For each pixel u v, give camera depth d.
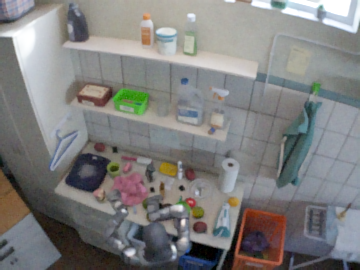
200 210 1.832
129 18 1.526
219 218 1.777
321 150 1.696
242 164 1.996
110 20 1.568
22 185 2.430
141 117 1.749
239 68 1.411
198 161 2.114
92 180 1.986
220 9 1.342
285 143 1.695
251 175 2.039
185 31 1.396
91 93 1.814
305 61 1.368
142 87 1.829
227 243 1.729
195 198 1.972
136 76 1.784
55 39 1.606
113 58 1.744
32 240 2.070
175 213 1.514
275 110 1.628
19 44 1.323
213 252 2.479
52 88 1.717
